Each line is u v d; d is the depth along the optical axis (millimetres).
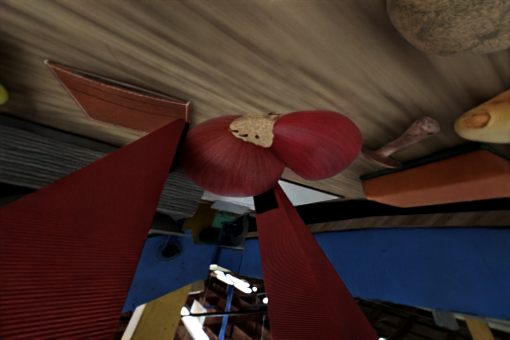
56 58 120
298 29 87
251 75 114
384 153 148
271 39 93
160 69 118
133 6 87
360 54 94
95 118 175
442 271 258
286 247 58
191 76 120
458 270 247
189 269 724
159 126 174
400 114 128
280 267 55
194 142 53
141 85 133
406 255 298
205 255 780
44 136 201
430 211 703
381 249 330
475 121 102
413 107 121
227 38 95
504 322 4288
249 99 133
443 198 177
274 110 140
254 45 96
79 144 214
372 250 341
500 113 94
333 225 412
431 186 158
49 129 206
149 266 662
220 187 54
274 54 100
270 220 68
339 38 88
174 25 92
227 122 54
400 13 57
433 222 280
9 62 128
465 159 144
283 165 60
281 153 53
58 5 90
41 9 93
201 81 123
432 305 249
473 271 237
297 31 88
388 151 147
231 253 723
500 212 234
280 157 57
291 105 133
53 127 212
